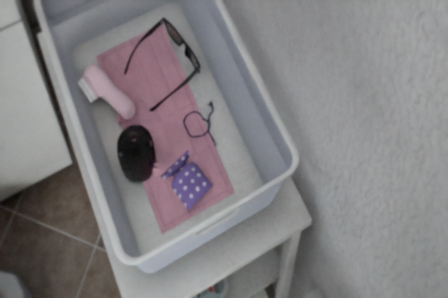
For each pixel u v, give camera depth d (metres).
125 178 1.251
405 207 0.876
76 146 1.283
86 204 2.030
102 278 1.919
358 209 1.039
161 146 1.281
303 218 1.211
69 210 2.020
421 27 0.700
